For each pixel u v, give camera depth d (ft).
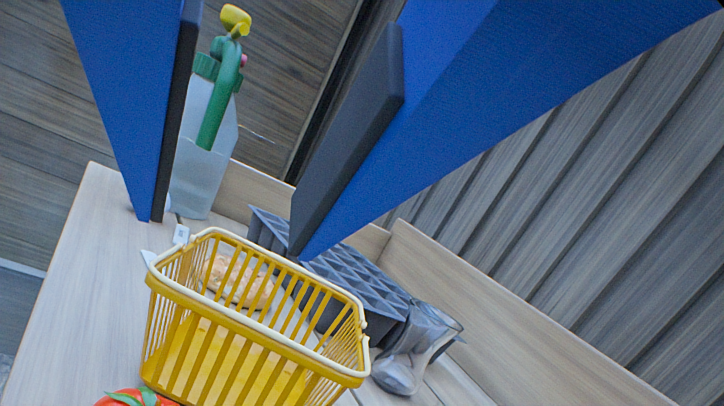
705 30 1.899
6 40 4.158
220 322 0.845
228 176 2.632
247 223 2.808
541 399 1.865
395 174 0.195
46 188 4.925
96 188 2.125
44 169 4.815
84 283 1.314
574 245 2.296
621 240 2.071
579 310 2.168
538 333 1.939
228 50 1.908
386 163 0.190
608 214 2.168
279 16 4.417
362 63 4.772
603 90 2.298
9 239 5.156
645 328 1.904
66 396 0.902
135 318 1.274
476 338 2.228
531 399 1.904
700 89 1.913
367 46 4.729
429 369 2.039
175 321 0.881
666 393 1.800
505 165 2.769
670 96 1.997
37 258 5.333
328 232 0.239
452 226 3.089
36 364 0.940
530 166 2.627
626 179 2.132
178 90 0.174
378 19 4.654
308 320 1.902
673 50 2.034
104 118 0.182
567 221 2.330
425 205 3.402
